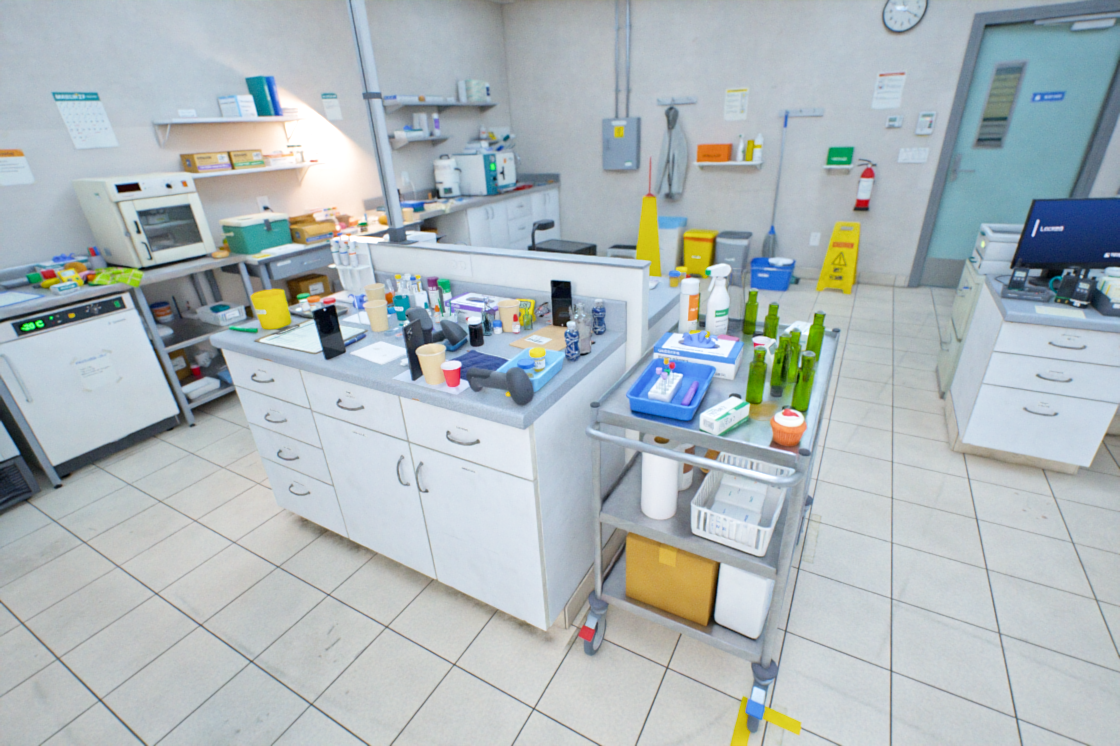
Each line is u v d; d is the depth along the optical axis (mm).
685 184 5531
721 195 5400
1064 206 2240
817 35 4499
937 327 4001
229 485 2573
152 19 3114
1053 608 1750
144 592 1984
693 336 1542
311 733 1489
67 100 2856
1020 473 2391
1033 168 4241
